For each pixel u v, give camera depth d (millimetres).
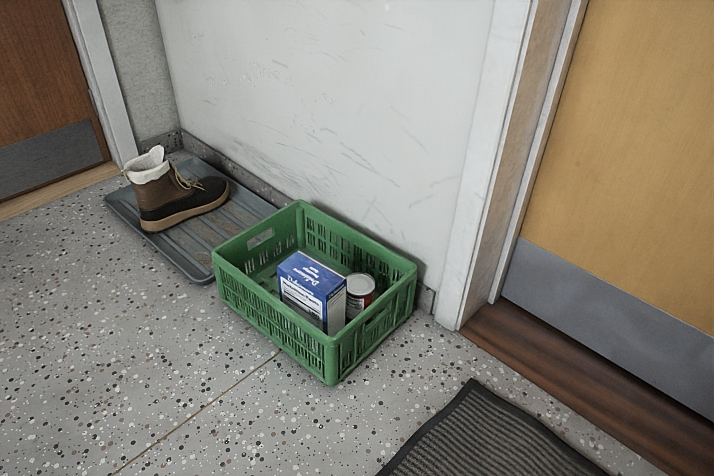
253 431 1001
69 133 1597
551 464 947
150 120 1734
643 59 808
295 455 964
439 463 949
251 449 972
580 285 1092
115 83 1573
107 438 982
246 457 959
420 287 1221
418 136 1020
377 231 1264
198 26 1436
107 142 1700
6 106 1431
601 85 874
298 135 1323
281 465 948
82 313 1234
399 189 1134
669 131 828
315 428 1009
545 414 1040
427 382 1097
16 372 1096
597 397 1061
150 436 988
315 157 1313
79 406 1036
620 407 1043
